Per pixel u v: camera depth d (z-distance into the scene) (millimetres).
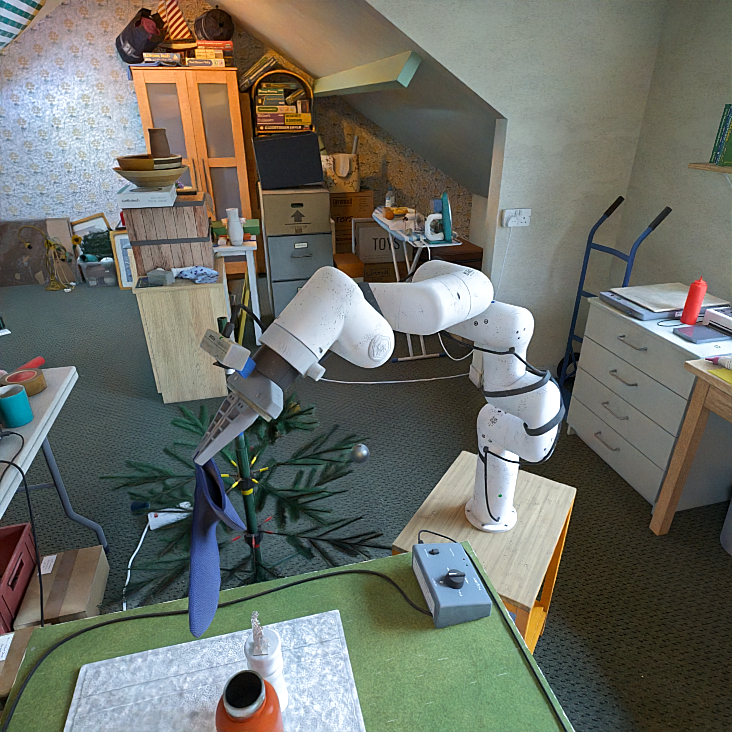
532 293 2868
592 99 2463
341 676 789
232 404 621
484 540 1197
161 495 1372
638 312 2042
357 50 2864
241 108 4496
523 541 1194
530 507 1295
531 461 1084
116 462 2428
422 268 895
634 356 2073
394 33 2221
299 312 614
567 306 2967
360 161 5242
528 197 2606
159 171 2539
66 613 1571
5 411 1343
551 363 3126
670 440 1939
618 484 2275
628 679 1502
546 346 3059
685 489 2070
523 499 1321
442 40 2189
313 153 3564
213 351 581
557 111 2447
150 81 4082
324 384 3103
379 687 777
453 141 3644
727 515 1927
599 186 2677
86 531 2034
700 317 2073
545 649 1586
